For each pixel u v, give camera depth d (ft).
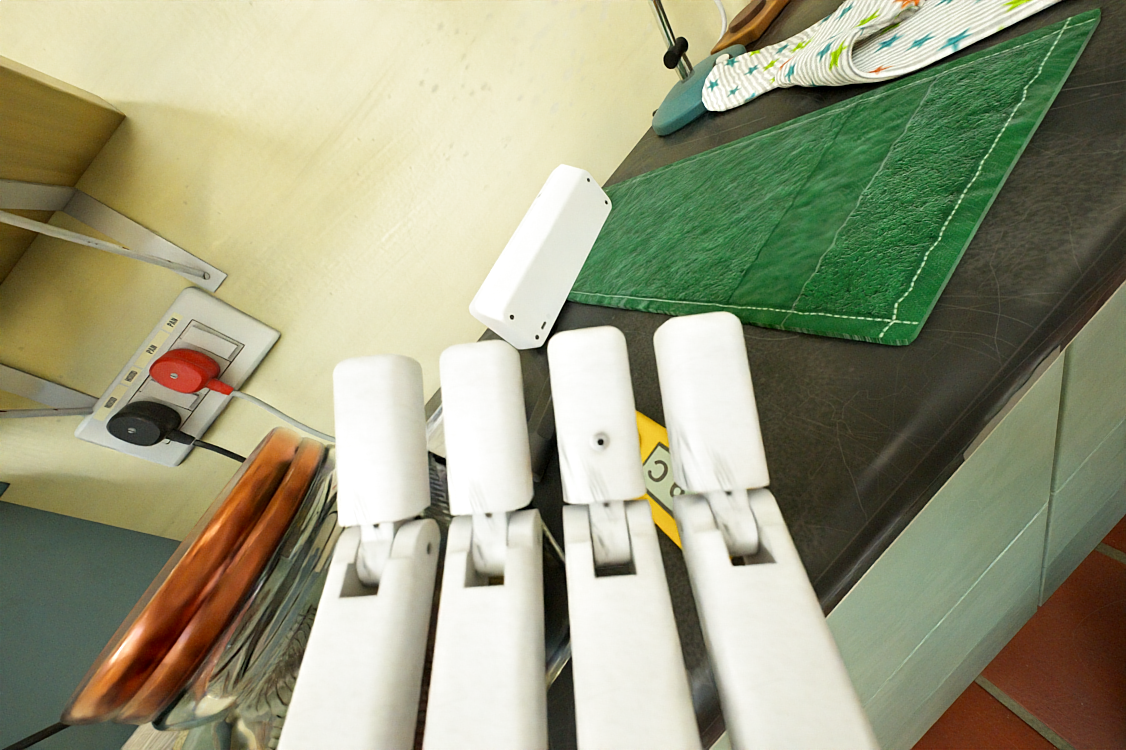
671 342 0.191
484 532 0.191
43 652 0.971
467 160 1.320
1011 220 0.416
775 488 0.434
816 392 0.462
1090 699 1.505
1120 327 0.554
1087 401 0.636
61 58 0.903
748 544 0.178
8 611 0.988
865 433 0.401
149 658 0.275
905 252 0.469
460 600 0.169
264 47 1.028
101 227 1.024
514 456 0.191
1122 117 0.397
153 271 1.105
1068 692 1.546
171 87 0.988
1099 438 0.786
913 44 0.669
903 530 0.387
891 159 0.565
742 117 1.008
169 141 1.022
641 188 1.201
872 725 0.983
